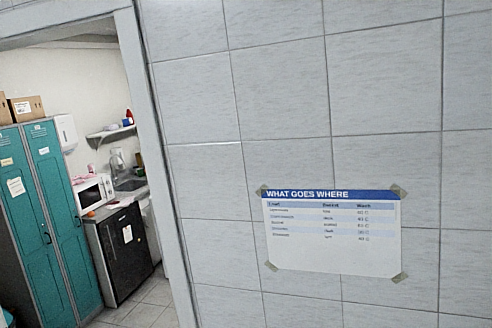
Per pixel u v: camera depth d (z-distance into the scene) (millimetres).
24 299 2552
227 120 783
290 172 764
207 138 815
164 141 860
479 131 613
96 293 3082
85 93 3604
